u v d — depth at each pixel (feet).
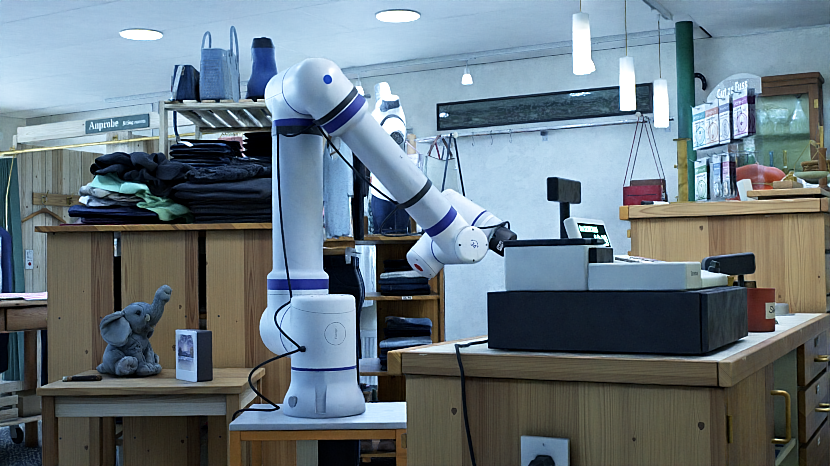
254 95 14.112
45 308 17.625
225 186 10.894
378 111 18.026
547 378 5.620
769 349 6.218
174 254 10.611
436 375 5.997
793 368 8.041
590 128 21.733
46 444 8.894
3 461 18.069
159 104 13.355
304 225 8.356
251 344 10.589
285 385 10.579
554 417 5.636
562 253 5.879
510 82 22.649
